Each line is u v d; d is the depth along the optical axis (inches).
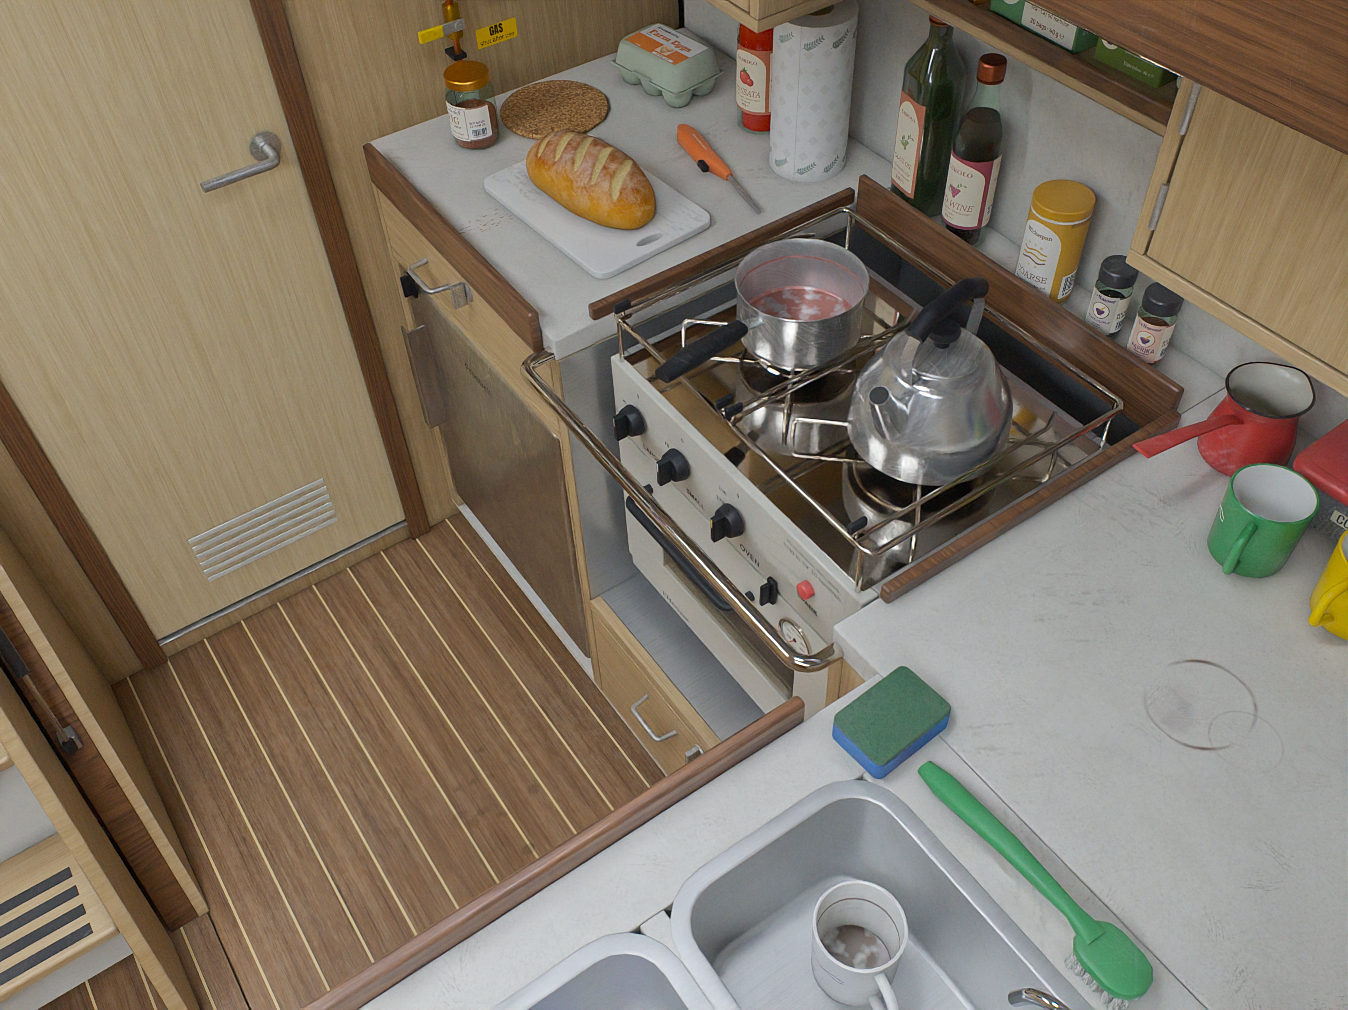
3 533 75.72
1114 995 36.92
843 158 68.96
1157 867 40.83
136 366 75.44
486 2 74.01
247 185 72.34
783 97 65.73
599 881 41.17
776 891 44.49
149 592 87.00
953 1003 43.08
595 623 77.23
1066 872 40.81
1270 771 43.07
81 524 79.65
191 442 81.19
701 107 74.63
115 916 67.11
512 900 40.33
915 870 42.63
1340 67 28.22
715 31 78.86
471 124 70.85
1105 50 50.62
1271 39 29.30
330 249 77.68
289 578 93.98
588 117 73.74
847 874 46.20
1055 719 44.76
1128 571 49.25
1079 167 58.29
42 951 66.72
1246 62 30.09
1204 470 52.82
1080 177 58.51
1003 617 47.94
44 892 69.05
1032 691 45.60
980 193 61.29
